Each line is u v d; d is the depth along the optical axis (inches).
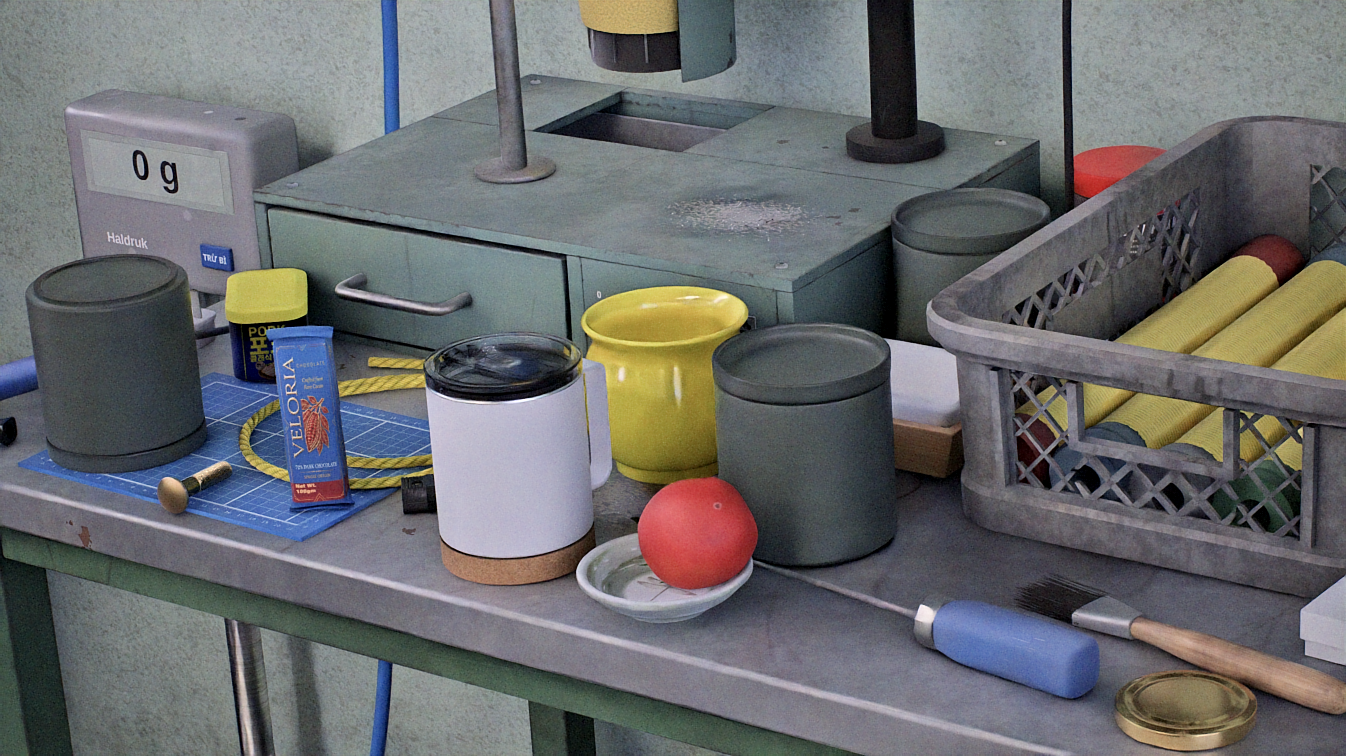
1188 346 72.27
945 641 60.78
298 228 80.43
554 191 79.39
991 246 72.53
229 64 101.66
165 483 70.40
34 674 77.45
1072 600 62.63
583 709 65.83
